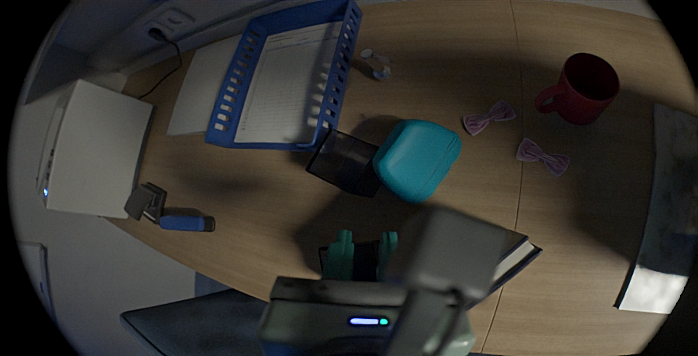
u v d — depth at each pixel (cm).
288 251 49.9
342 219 47.3
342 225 47.0
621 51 33.2
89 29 59.7
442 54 46.1
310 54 56.0
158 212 65.6
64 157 51.5
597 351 26.7
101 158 62.7
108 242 99.6
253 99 59.4
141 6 53.7
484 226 7.2
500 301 35.5
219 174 60.2
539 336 31.7
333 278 16.5
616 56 33.6
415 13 49.8
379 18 52.6
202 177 62.4
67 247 79.4
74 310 75.6
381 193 45.6
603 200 32.4
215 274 55.9
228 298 56.2
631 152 31.4
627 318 26.1
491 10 43.9
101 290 92.1
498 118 40.1
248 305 54.7
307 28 58.3
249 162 57.2
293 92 55.4
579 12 36.9
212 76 65.8
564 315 31.0
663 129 28.3
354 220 46.4
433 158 38.6
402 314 7.8
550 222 35.2
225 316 48.0
